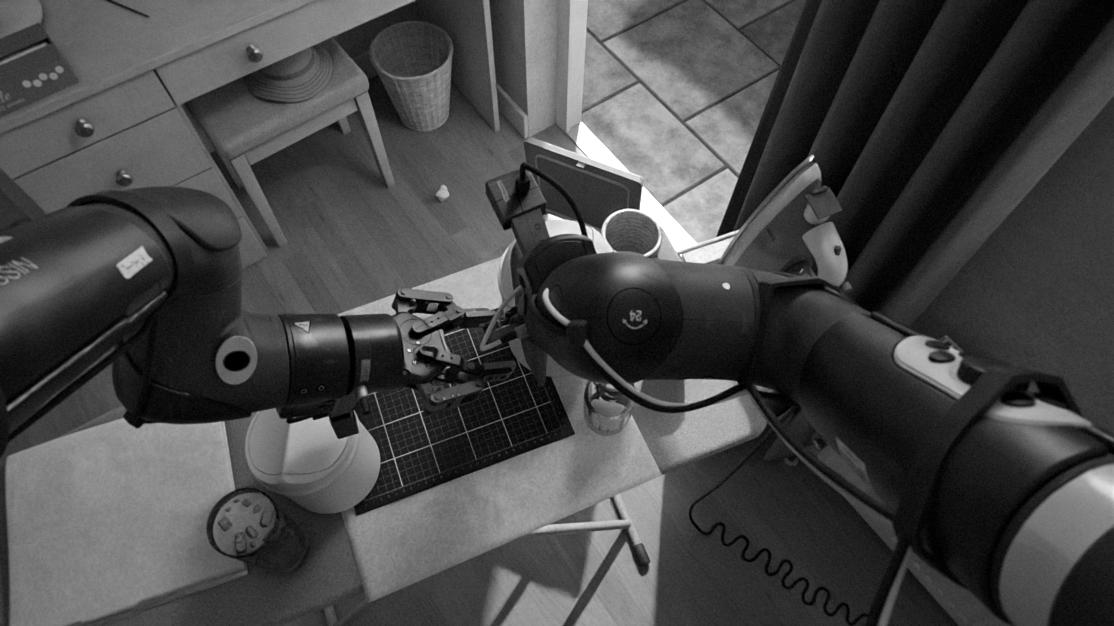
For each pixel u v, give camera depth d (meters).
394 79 2.159
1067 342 1.087
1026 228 1.045
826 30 0.957
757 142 1.306
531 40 2.068
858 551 1.809
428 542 0.920
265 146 1.888
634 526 1.826
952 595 1.549
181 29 1.543
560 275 0.522
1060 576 0.272
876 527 1.664
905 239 1.137
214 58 1.598
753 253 1.015
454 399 0.702
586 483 0.959
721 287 0.506
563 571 1.773
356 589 0.895
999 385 0.336
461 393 0.704
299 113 1.856
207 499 0.927
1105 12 0.806
